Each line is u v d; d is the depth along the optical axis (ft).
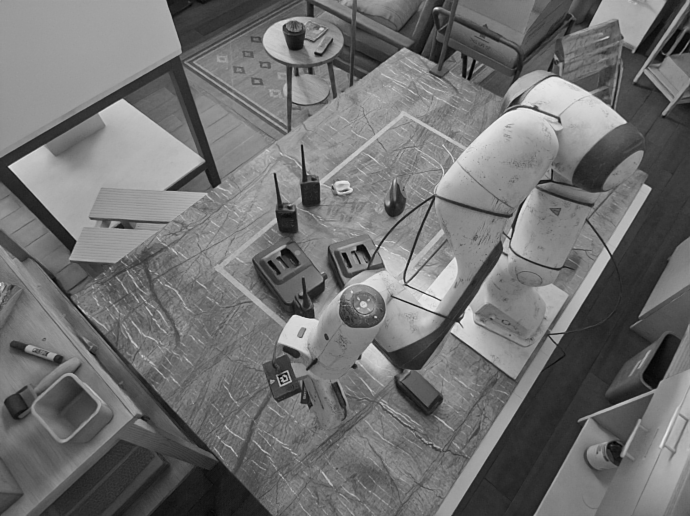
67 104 4.751
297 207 4.448
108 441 2.862
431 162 4.828
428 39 6.885
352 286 2.075
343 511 3.061
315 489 3.128
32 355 3.126
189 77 9.301
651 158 8.471
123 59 4.959
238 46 9.918
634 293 6.887
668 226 7.607
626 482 3.595
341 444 3.291
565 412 5.896
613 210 4.552
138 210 4.913
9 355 3.120
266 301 3.892
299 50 7.110
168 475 4.779
